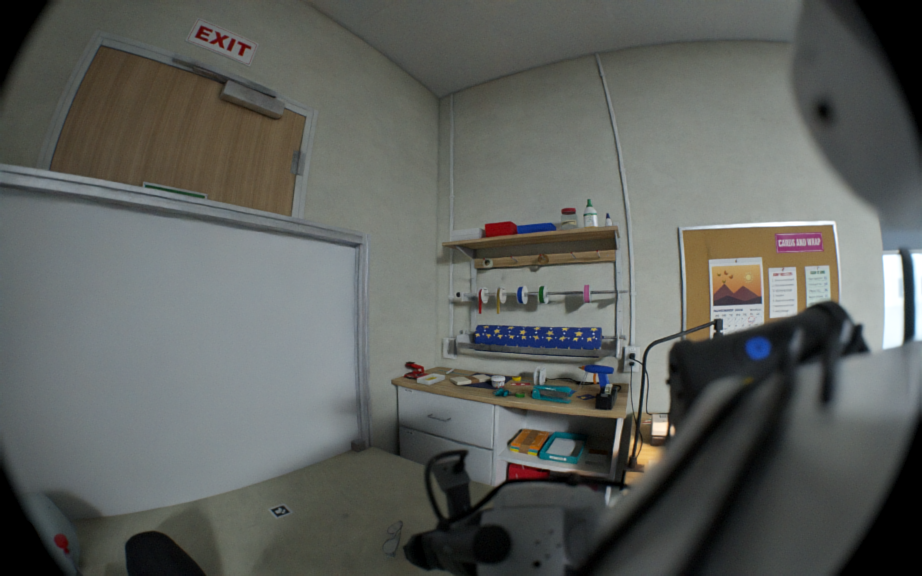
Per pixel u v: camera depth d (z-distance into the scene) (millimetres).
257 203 972
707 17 884
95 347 374
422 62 1615
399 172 1651
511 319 1636
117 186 405
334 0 1064
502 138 1727
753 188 987
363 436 1025
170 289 556
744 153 1003
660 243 1251
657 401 1197
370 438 1041
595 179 1432
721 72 1025
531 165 1624
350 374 1042
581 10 1113
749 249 997
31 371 210
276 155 1027
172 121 667
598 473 980
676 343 183
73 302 334
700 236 1135
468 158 1845
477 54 1542
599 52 1399
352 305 1073
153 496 408
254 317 757
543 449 1201
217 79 774
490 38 1402
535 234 1379
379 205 1520
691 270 1155
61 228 304
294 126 1085
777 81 831
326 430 927
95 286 387
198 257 624
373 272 1476
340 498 691
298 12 1019
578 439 1296
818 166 751
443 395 1356
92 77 376
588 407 1024
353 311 1075
